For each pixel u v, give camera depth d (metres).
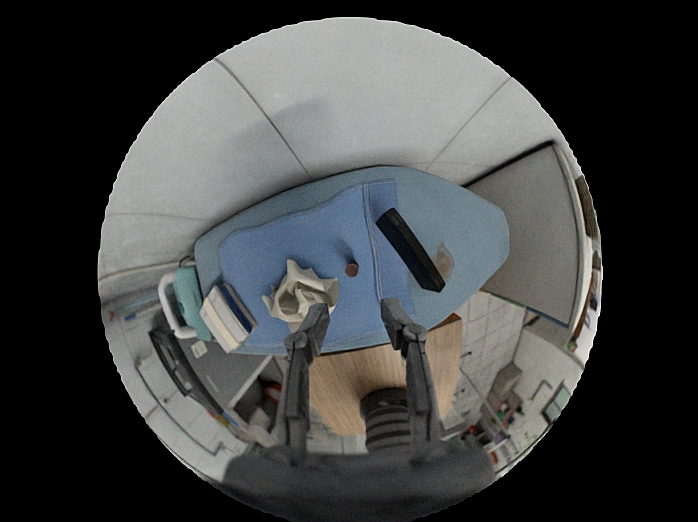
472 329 1.152
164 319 0.542
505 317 1.112
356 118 0.134
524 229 0.223
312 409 1.440
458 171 0.311
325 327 0.087
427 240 0.264
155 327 0.431
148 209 0.083
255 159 0.160
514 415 0.656
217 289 0.257
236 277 0.298
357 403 0.421
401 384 0.396
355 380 0.400
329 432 1.548
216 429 0.501
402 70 0.053
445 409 0.421
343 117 0.129
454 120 0.121
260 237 0.278
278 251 0.282
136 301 0.289
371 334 0.297
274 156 0.171
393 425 0.271
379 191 0.253
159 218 0.126
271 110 0.088
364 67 0.053
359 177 0.253
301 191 0.263
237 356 0.738
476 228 0.251
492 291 0.408
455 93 0.066
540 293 0.189
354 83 0.076
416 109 0.114
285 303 0.254
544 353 0.601
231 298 0.284
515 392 0.898
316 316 0.081
